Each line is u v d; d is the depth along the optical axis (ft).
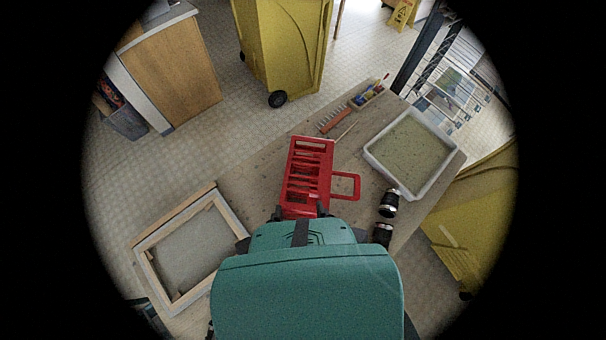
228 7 9.064
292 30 4.308
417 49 3.275
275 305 0.177
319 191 1.985
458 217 3.236
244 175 2.654
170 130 5.684
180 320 1.886
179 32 3.897
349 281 0.182
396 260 4.547
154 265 2.104
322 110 3.188
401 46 8.223
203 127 5.885
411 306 4.101
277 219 0.784
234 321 0.176
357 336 0.176
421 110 4.564
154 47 3.749
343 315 0.177
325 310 0.176
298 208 1.907
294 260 0.205
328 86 6.830
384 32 8.631
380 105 3.300
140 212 4.713
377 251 0.213
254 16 4.024
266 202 2.513
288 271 0.190
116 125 4.699
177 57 4.304
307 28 4.381
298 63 5.281
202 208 2.403
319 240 0.546
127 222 4.575
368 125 3.105
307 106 6.401
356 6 9.632
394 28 8.886
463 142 6.146
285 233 0.594
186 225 2.330
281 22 4.006
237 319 0.176
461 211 3.039
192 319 1.906
